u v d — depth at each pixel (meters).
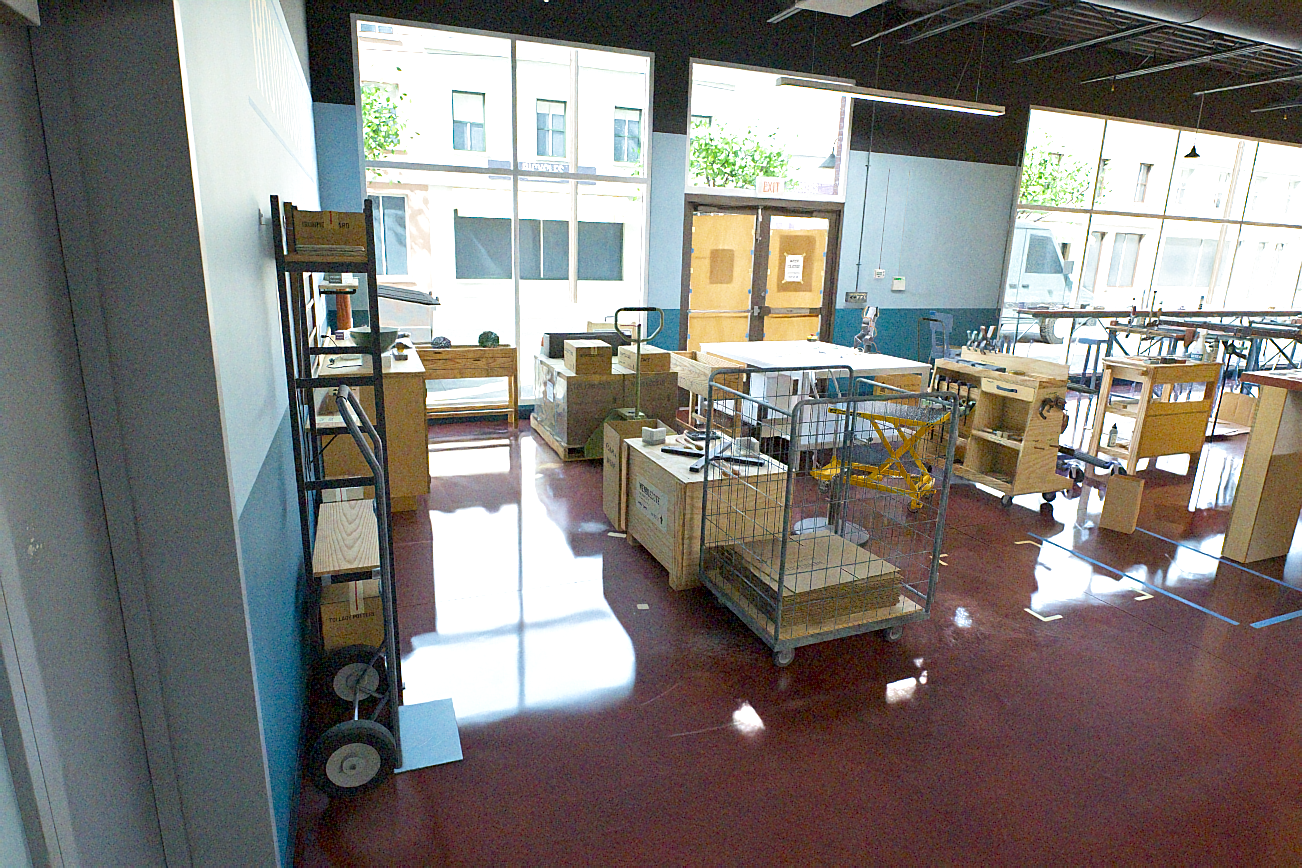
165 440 1.382
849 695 2.816
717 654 3.076
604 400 5.793
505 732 2.543
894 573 3.032
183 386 1.371
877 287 8.255
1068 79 8.536
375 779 2.218
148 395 1.353
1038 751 2.520
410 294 8.480
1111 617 3.487
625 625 3.290
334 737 2.144
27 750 0.569
